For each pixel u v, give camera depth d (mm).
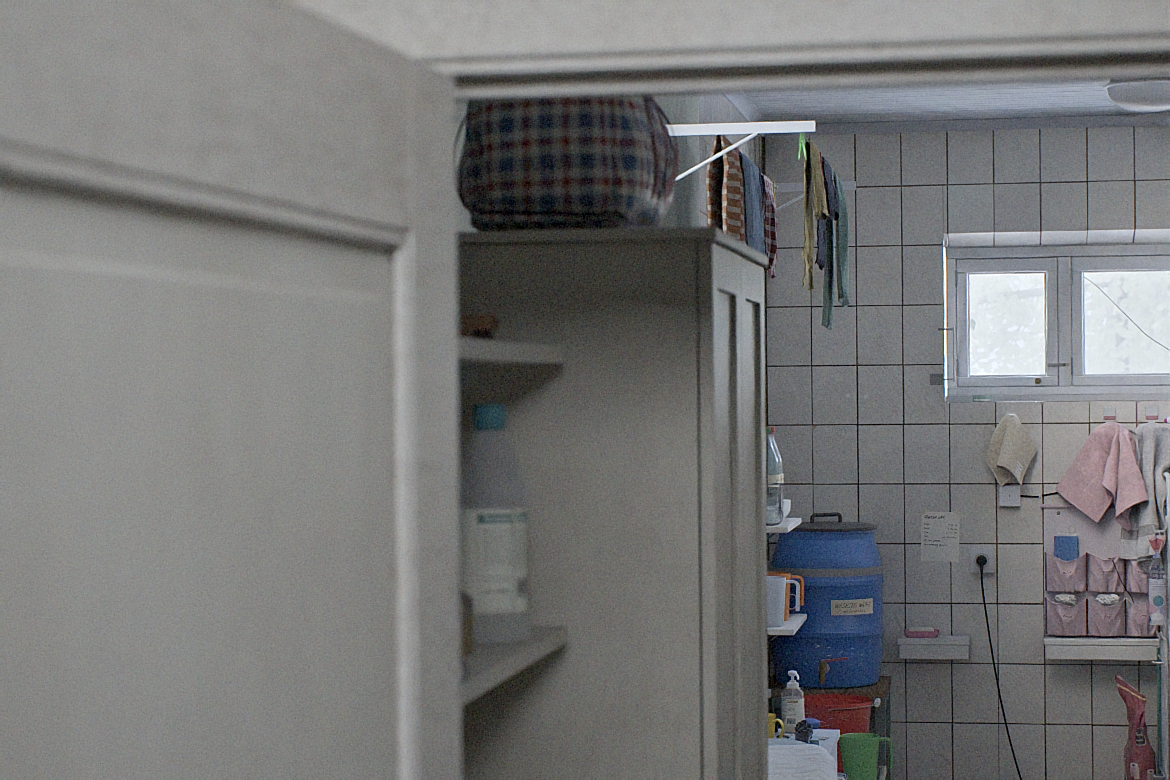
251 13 1306
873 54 1660
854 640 7781
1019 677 8062
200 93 1232
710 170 5411
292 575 1381
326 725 1438
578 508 2902
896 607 8134
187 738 1225
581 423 2901
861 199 8147
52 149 1061
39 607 1059
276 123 1343
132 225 1177
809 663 7786
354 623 1492
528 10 1693
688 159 6206
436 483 1648
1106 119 7984
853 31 1652
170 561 1205
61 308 1083
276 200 1342
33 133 1042
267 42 1330
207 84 1242
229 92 1272
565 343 2904
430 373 1636
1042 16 1630
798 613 7802
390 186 1552
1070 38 1630
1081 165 8018
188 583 1228
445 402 1672
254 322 1324
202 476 1248
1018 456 7984
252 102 1306
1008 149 8060
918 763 8123
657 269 2883
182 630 1219
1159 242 8078
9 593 1030
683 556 2879
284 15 1357
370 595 1524
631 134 3003
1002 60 1673
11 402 1034
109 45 1122
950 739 8103
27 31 1038
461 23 1701
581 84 1740
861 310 8149
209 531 1257
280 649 1361
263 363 1338
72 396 1094
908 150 8119
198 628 1240
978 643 8085
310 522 1413
